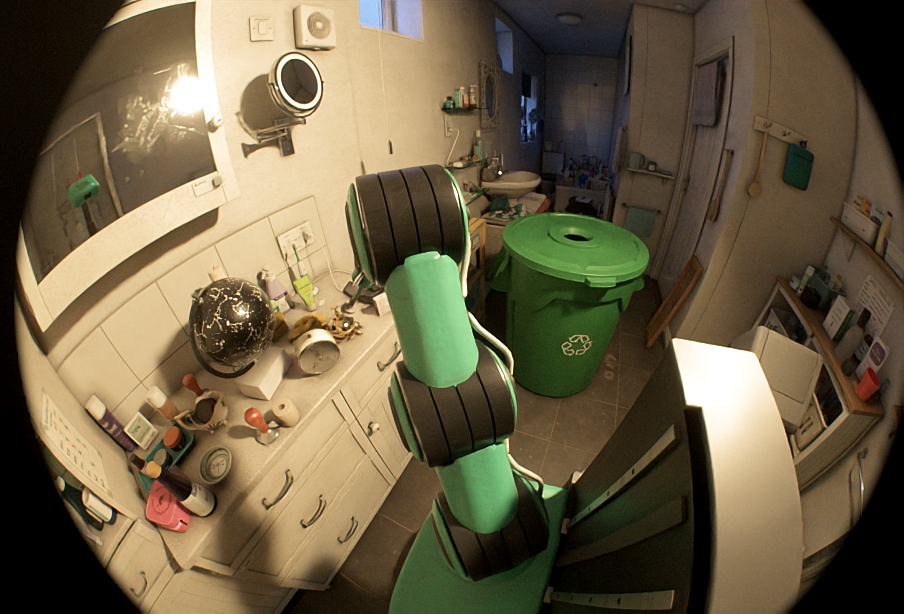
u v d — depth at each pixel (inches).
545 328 49.05
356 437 30.72
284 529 20.78
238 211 27.23
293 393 23.65
